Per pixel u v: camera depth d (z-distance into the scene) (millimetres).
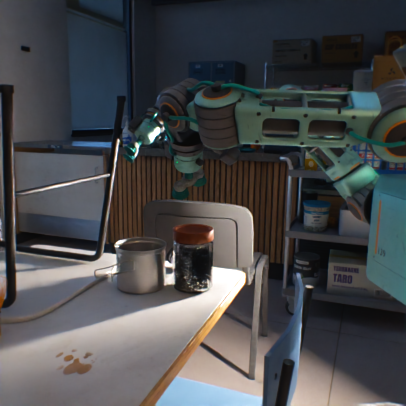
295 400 1840
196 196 3314
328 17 5342
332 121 626
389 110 590
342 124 625
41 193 3810
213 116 628
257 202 3156
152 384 682
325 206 2546
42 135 4205
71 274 1115
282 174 3057
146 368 725
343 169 1211
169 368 728
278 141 646
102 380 690
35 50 4028
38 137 4157
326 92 649
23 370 715
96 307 953
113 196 3586
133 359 751
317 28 5408
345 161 1216
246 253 1844
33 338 817
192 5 5896
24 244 4002
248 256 1848
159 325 875
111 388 671
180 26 6006
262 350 2232
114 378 696
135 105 5797
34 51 4018
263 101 645
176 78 6161
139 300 992
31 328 856
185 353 781
